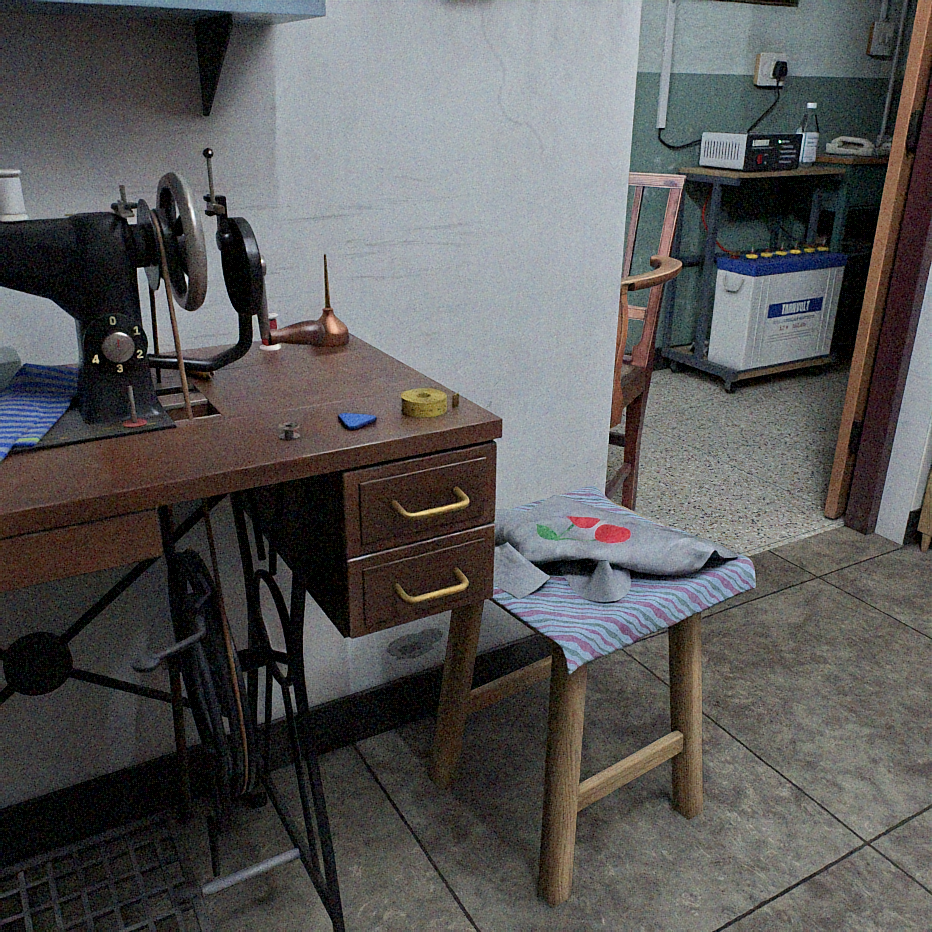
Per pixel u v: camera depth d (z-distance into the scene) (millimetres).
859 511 2365
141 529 781
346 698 1553
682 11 3220
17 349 1109
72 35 1025
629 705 1699
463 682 1410
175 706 1129
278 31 1134
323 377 1064
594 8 1346
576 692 1186
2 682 1246
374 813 1439
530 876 1326
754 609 2020
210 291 1204
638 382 2188
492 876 1325
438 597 937
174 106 1104
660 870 1338
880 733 1631
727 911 1272
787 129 3670
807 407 3334
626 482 2428
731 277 3358
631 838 1395
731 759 1563
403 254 1327
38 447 843
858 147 3663
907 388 2220
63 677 1160
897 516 2313
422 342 1395
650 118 3311
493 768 1537
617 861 1353
